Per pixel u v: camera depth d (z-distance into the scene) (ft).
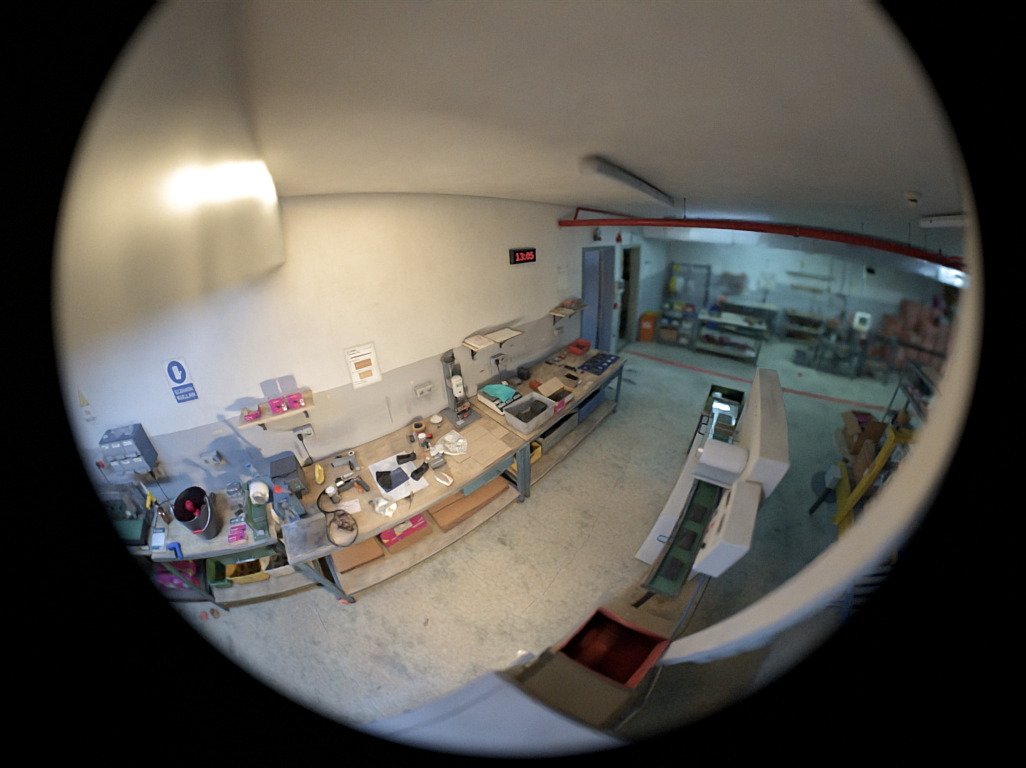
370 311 5.376
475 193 6.539
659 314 18.553
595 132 2.487
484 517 5.416
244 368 3.382
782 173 2.520
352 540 2.804
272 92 0.939
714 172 3.396
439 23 0.849
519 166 4.025
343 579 2.871
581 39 1.018
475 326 7.599
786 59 0.596
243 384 3.348
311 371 4.480
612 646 1.402
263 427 3.571
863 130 0.641
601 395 10.243
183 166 0.286
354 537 2.879
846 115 0.661
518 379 8.579
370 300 5.349
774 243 10.578
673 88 1.377
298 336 4.250
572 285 10.929
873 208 2.042
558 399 7.368
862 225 3.778
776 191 3.609
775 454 2.284
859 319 7.133
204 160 0.415
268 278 3.700
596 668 1.044
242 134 0.785
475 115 2.067
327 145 2.110
